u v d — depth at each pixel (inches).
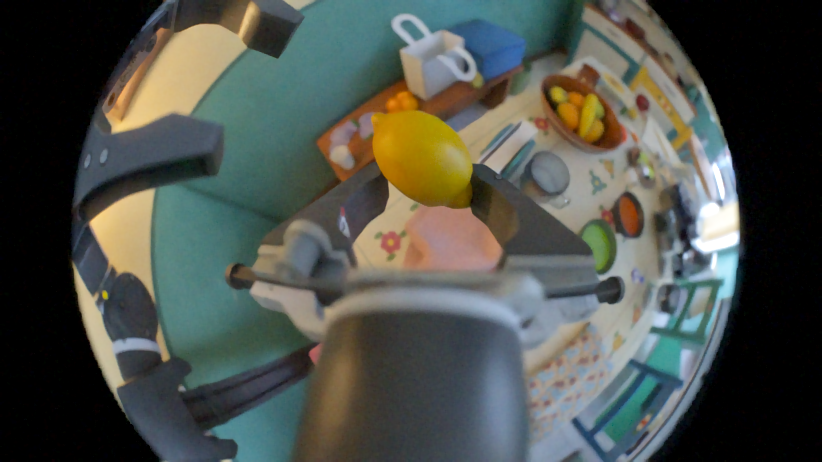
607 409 19.91
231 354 16.08
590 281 2.12
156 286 10.55
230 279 2.77
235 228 30.98
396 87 35.30
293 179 41.61
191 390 4.16
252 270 2.65
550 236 2.72
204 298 17.25
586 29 22.74
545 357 12.85
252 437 9.63
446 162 3.76
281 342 25.15
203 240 21.91
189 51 7.31
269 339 23.50
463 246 14.47
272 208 43.70
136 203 10.03
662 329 11.64
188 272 16.60
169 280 12.93
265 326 24.54
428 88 30.51
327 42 21.03
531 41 39.86
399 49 29.03
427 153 3.68
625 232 10.91
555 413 10.38
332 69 26.06
